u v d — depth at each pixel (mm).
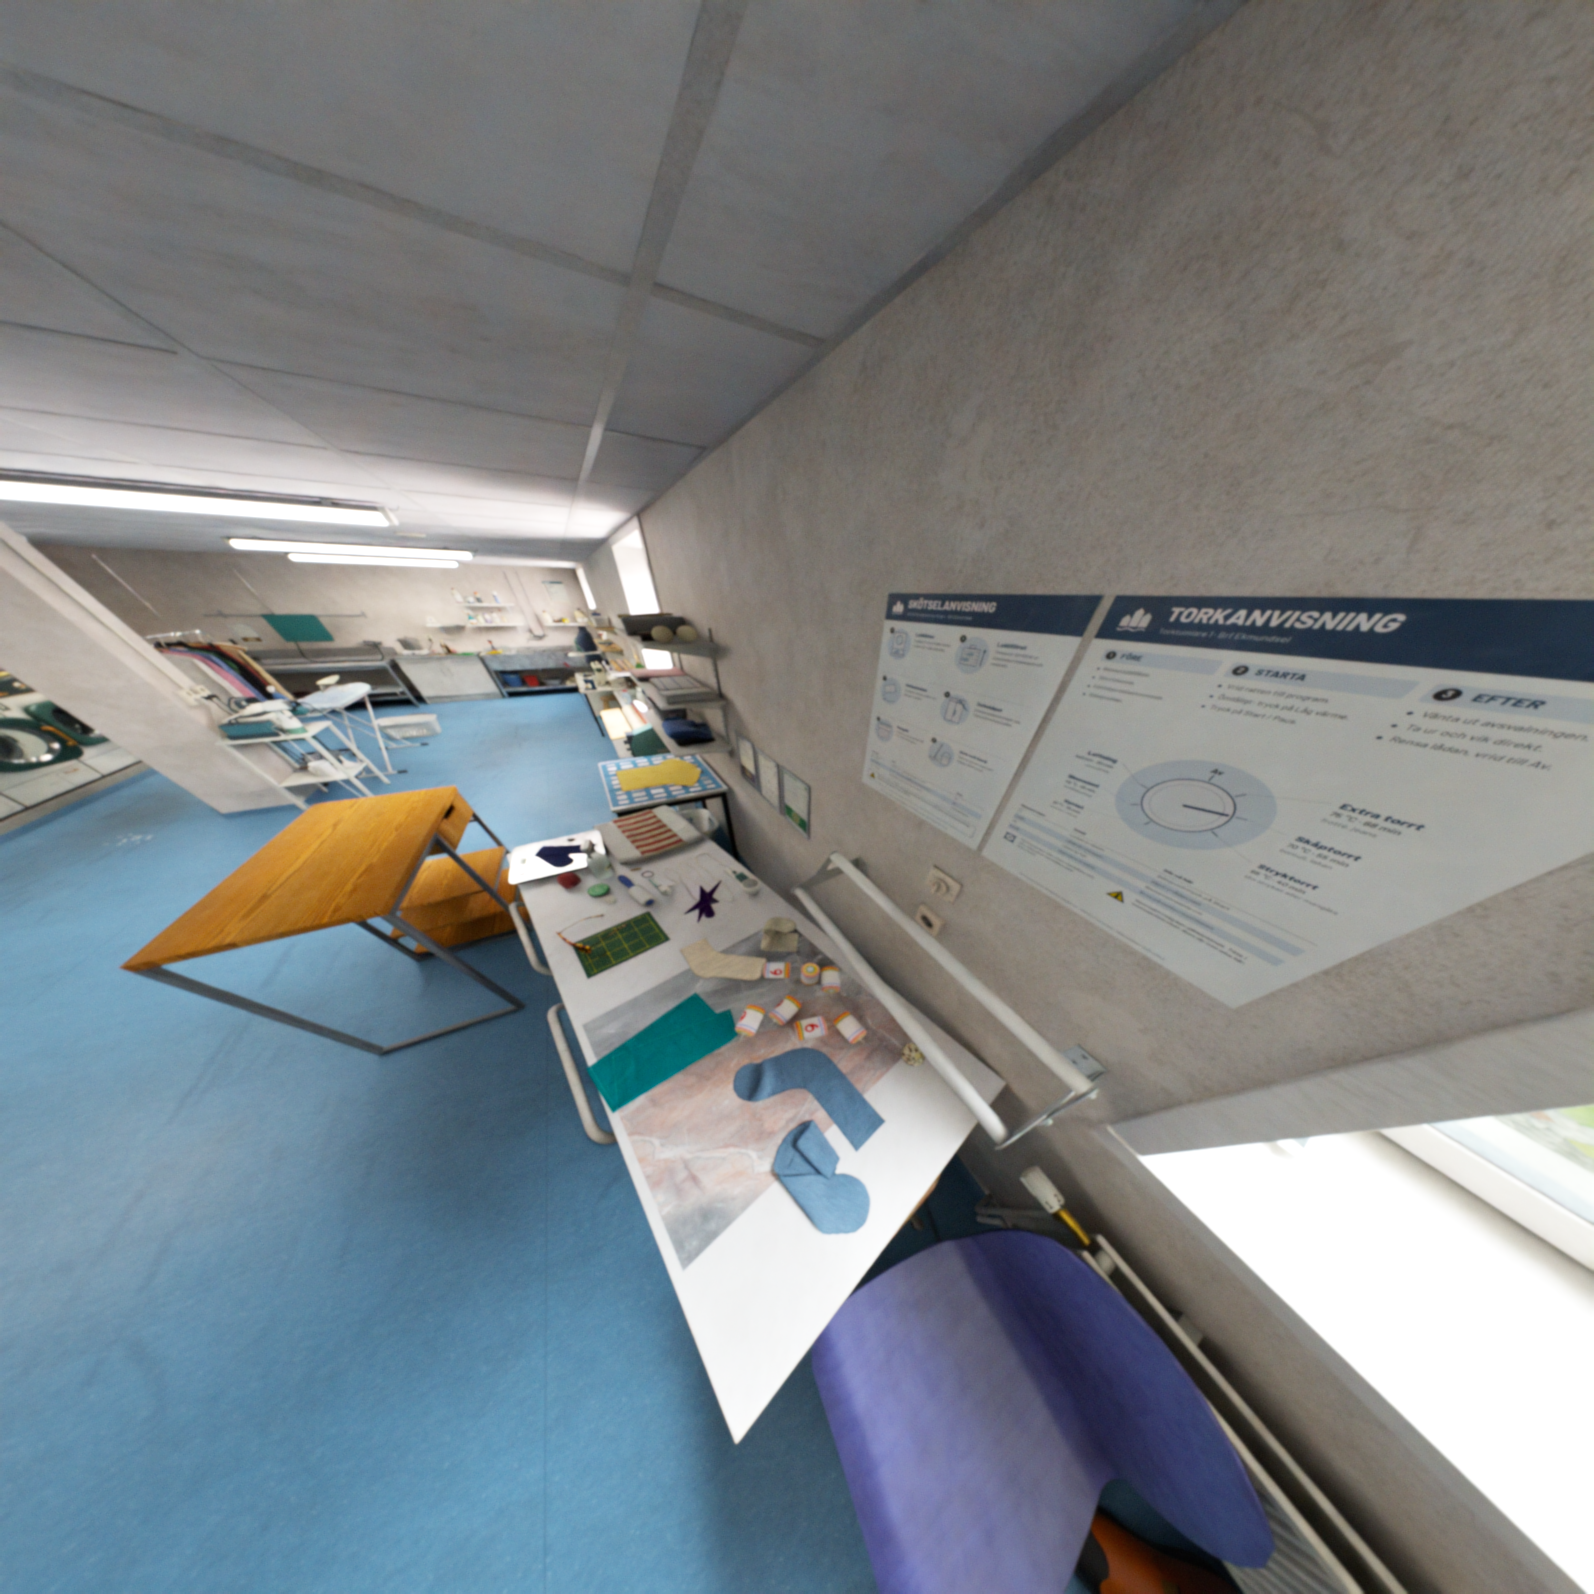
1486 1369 435
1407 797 280
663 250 408
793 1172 718
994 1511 620
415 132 310
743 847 2524
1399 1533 477
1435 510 236
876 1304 794
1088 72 265
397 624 5801
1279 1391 550
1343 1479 515
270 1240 1104
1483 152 195
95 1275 1042
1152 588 360
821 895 1508
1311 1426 527
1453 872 275
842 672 841
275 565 4966
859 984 1071
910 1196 694
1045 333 360
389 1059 1533
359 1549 753
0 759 2810
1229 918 398
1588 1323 465
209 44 262
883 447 552
